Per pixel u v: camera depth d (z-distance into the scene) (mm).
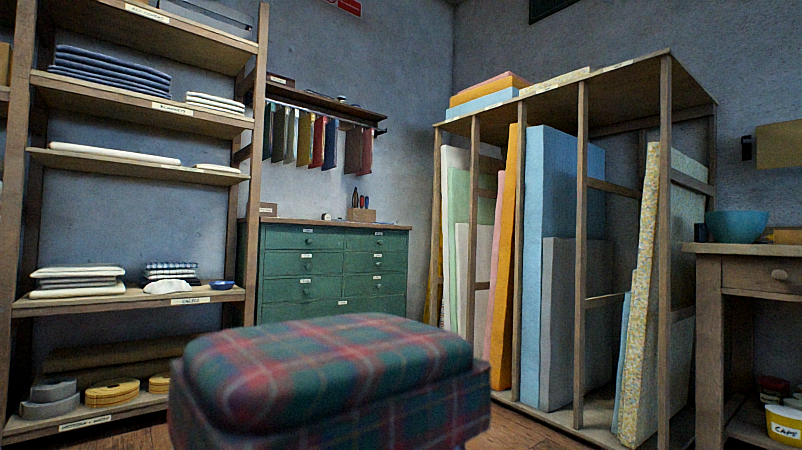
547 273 1719
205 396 392
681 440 1484
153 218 1904
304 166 2429
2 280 1248
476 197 2078
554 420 1613
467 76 3173
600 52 2288
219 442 337
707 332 1290
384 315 706
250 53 1788
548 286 1707
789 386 1478
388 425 435
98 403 1433
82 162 1486
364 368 433
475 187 2074
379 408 424
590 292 1946
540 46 2625
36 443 1382
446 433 501
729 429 1280
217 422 366
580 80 1589
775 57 1668
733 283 1246
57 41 1680
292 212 2374
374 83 2788
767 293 1180
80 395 1531
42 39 1553
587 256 1920
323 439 379
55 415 1350
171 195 1955
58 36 1682
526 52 2715
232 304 1969
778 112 1651
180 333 1976
